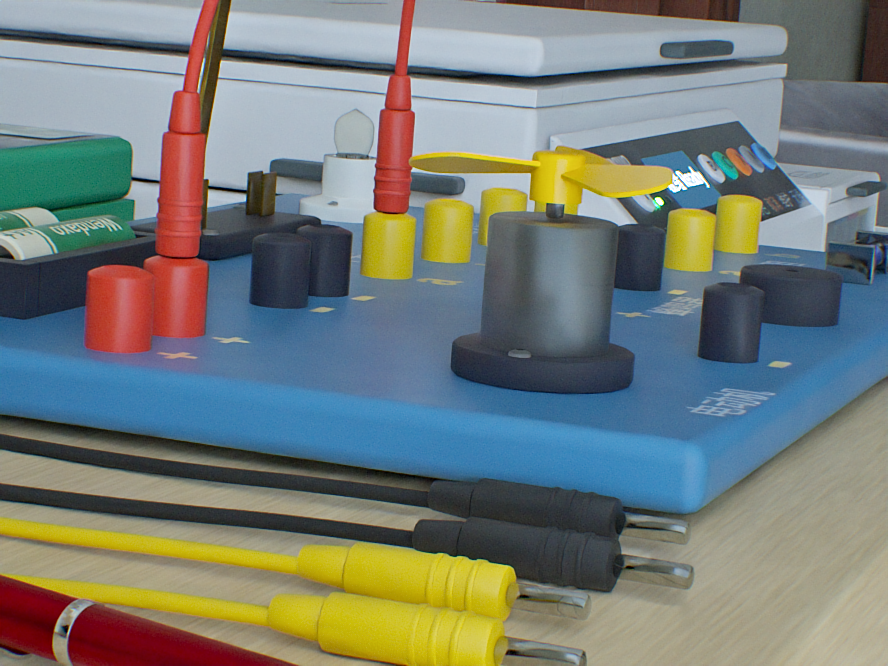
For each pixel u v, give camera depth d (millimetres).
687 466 427
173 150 492
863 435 533
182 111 492
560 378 463
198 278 496
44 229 529
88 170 693
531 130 877
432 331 526
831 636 386
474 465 440
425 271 618
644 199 903
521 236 466
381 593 370
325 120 901
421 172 891
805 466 496
